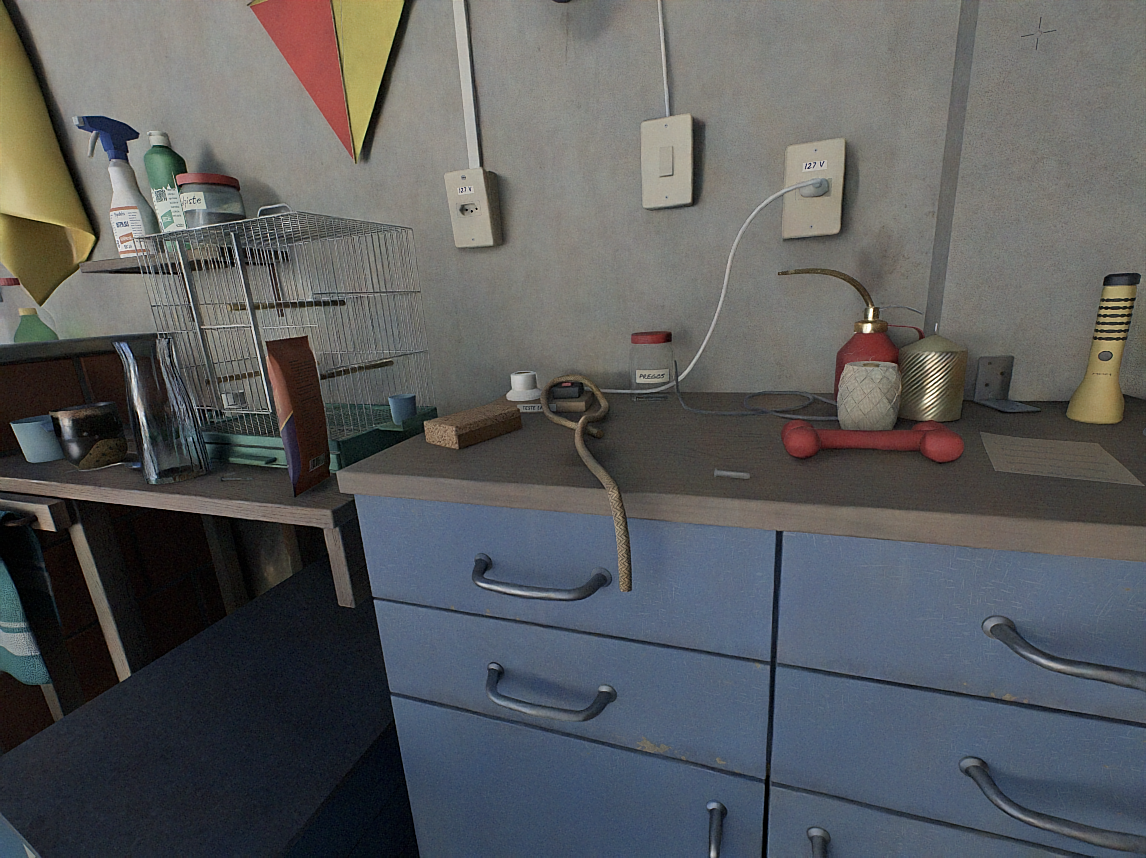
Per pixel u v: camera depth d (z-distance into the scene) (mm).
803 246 746
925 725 421
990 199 613
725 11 703
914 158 679
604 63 766
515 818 611
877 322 663
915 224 698
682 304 821
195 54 989
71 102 1123
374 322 1018
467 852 657
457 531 525
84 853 513
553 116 809
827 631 427
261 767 642
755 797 493
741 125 731
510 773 593
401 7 820
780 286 769
